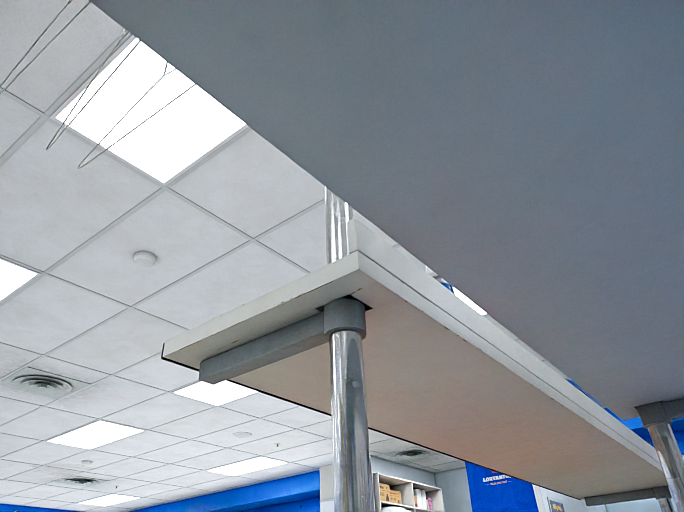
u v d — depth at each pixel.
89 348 4.197
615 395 0.792
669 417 0.815
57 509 10.232
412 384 0.720
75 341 4.082
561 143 0.348
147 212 2.808
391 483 7.202
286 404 5.521
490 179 0.375
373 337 0.589
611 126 0.337
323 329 0.518
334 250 0.553
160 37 0.274
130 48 1.987
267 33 0.274
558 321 0.572
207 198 2.731
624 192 0.393
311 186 2.683
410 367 0.668
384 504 6.647
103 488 8.767
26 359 4.329
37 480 8.084
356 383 0.471
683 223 0.429
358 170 0.362
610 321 0.577
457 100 0.315
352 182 0.373
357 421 0.452
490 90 0.310
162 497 9.632
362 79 0.300
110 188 2.640
